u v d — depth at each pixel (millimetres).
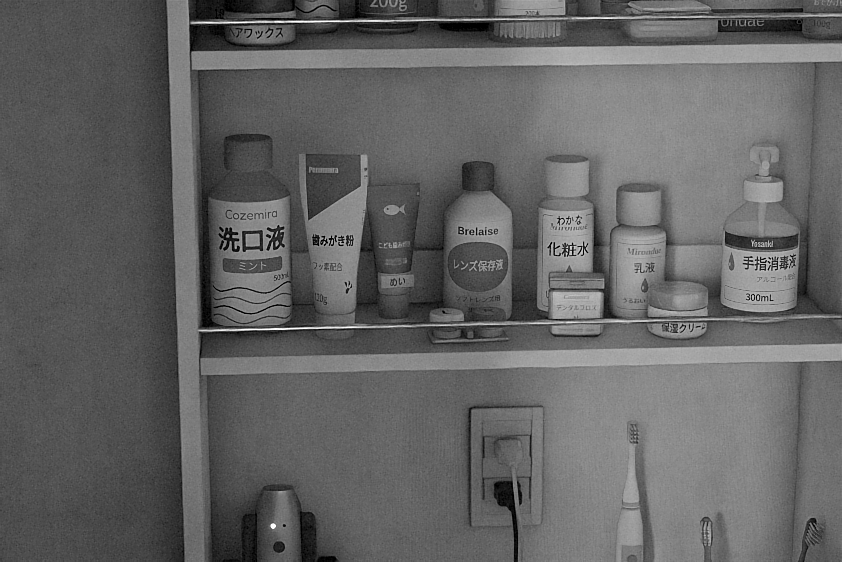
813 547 2041
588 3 1961
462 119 1989
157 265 2003
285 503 1954
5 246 1988
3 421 2031
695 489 2103
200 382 1855
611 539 2110
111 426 2041
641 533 2035
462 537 2097
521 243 2024
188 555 1881
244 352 1854
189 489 1865
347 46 1794
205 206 1992
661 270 1951
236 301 1898
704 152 2015
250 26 1784
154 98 1962
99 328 2015
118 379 2029
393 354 1850
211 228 1901
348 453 2066
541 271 1955
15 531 2061
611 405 2073
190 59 1772
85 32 1942
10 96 1952
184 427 1850
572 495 2095
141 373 2029
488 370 2055
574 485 2092
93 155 1972
